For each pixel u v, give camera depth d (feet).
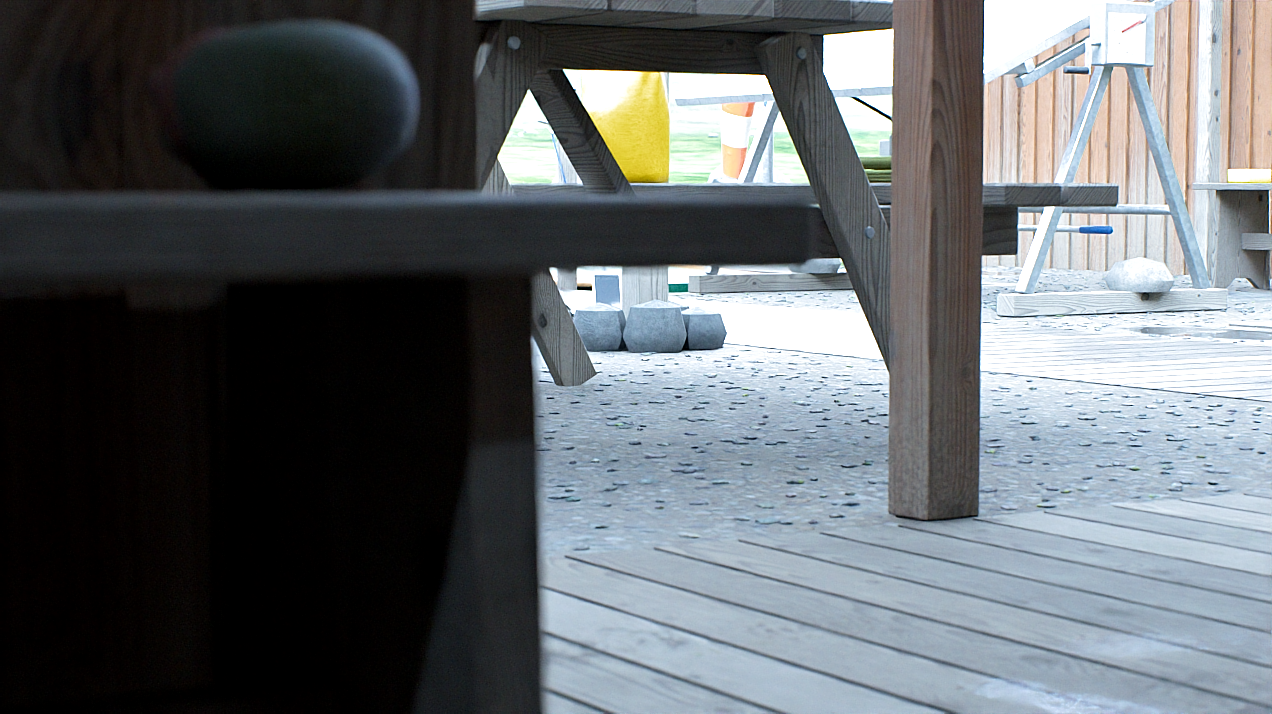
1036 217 41.879
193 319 3.762
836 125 12.942
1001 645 7.434
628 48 12.378
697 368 18.819
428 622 2.973
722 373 18.321
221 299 3.767
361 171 3.134
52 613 3.657
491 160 11.856
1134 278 26.977
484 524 2.855
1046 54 41.389
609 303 23.337
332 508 3.223
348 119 3.047
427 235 2.680
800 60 12.790
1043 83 41.486
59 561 3.657
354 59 3.067
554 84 13.234
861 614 7.968
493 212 2.722
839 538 9.686
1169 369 18.678
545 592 8.387
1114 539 9.672
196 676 3.803
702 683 6.858
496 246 2.727
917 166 10.150
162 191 3.721
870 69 28.452
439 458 2.928
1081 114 26.644
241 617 3.536
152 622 3.759
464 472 2.869
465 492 2.869
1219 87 36.444
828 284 32.821
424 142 3.952
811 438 13.607
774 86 12.799
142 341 3.720
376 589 3.107
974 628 7.719
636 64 12.409
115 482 3.695
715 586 8.519
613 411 15.220
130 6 3.675
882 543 9.552
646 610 8.035
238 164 3.092
